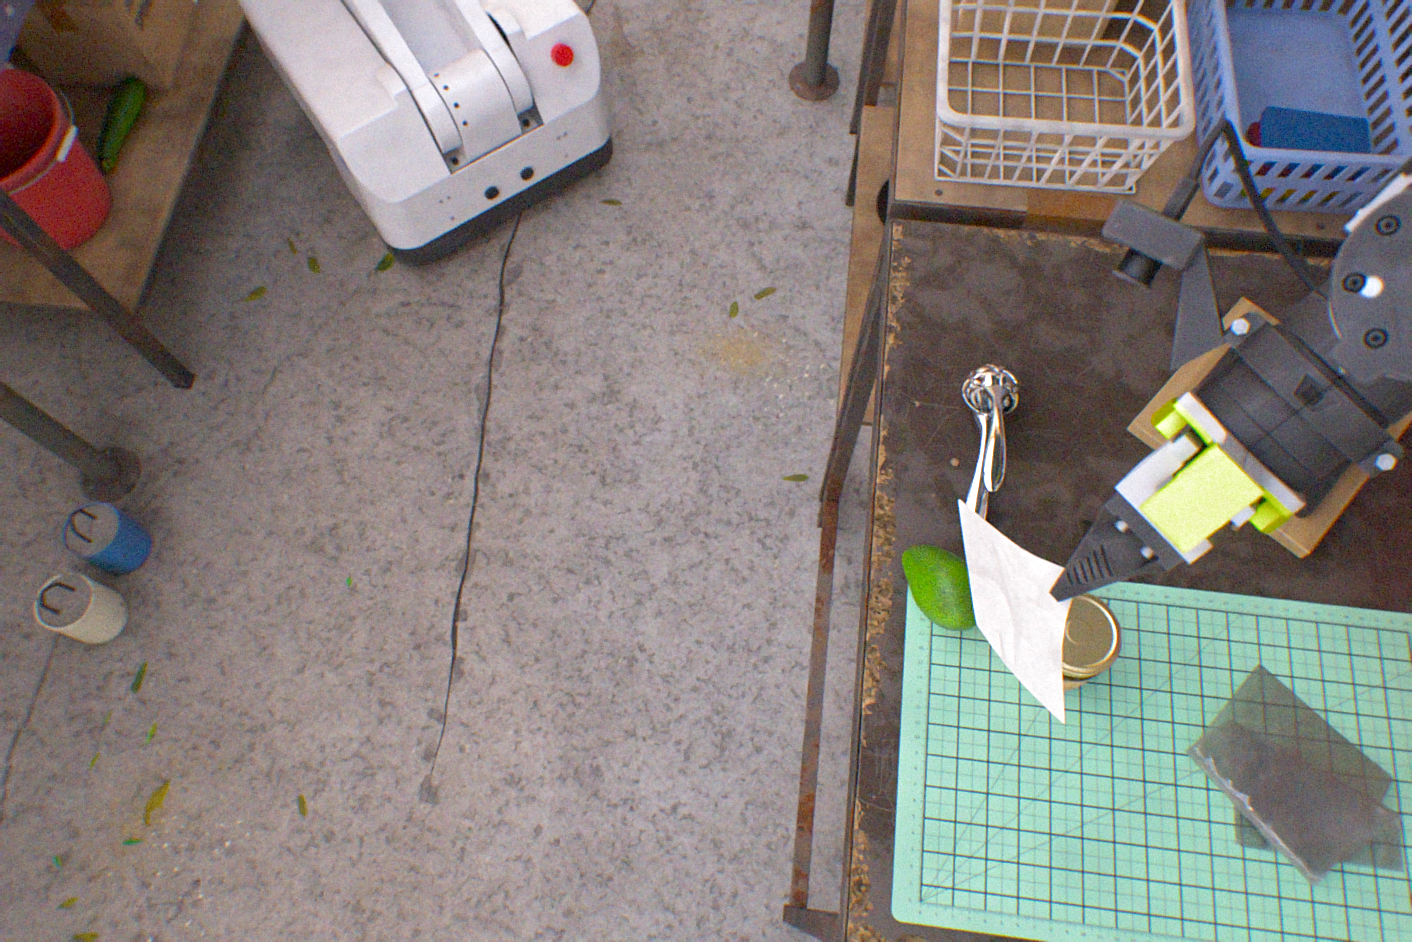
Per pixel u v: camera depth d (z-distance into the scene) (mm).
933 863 821
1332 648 879
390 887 1664
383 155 1824
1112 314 1011
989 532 511
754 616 1821
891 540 927
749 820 1691
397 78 1788
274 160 2229
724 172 2191
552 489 1922
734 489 1914
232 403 2005
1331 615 890
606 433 1964
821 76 2244
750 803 1701
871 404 1643
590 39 1904
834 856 1667
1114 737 855
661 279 2092
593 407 1985
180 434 1982
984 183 1072
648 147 2220
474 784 1722
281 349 2049
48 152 1679
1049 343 1000
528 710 1767
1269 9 1143
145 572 1877
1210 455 340
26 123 1836
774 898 1645
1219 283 1022
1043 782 843
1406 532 919
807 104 2255
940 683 875
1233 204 1051
